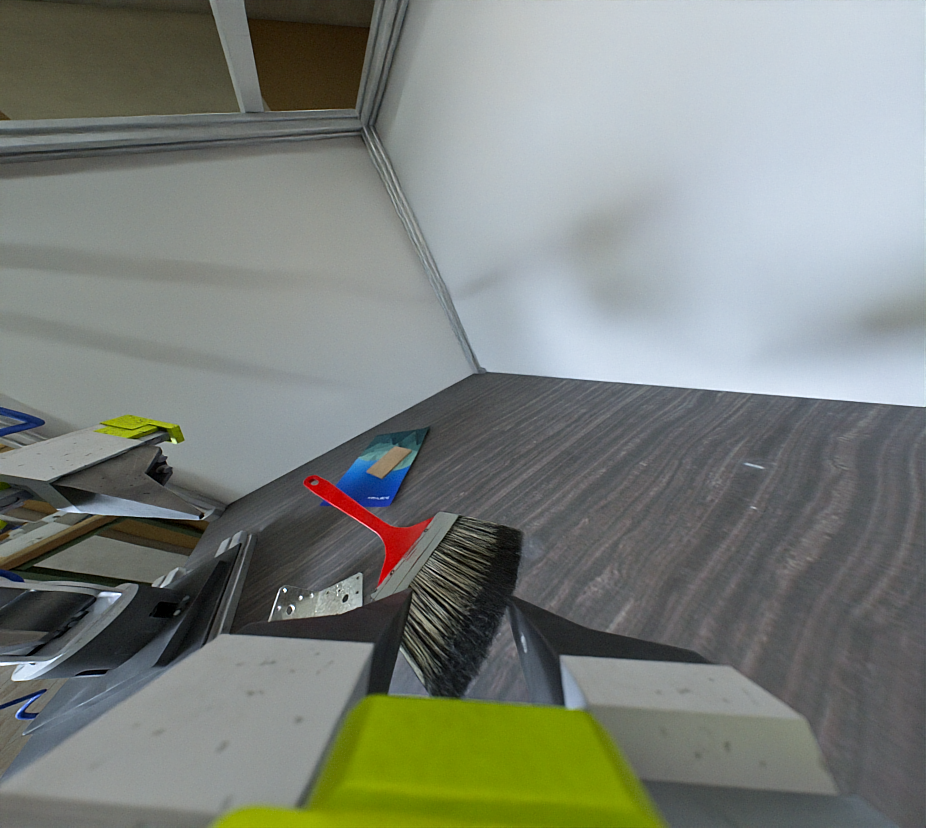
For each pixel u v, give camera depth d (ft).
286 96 3.398
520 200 1.294
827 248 0.761
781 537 0.671
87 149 1.133
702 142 0.783
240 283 1.607
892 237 0.679
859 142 0.623
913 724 0.405
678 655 0.173
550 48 0.864
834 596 0.550
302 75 3.400
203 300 1.546
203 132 1.253
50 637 0.250
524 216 1.338
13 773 0.697
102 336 1.386
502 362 2.549
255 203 1.505
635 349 1.432
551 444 1.346
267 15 3.042
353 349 2.158
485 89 1.070
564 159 1.051
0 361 1.243
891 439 0.793
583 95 0.887
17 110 2.510
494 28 0.924
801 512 0.705
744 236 0.858
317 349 2.004
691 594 0.632
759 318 0.977
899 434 0.798
